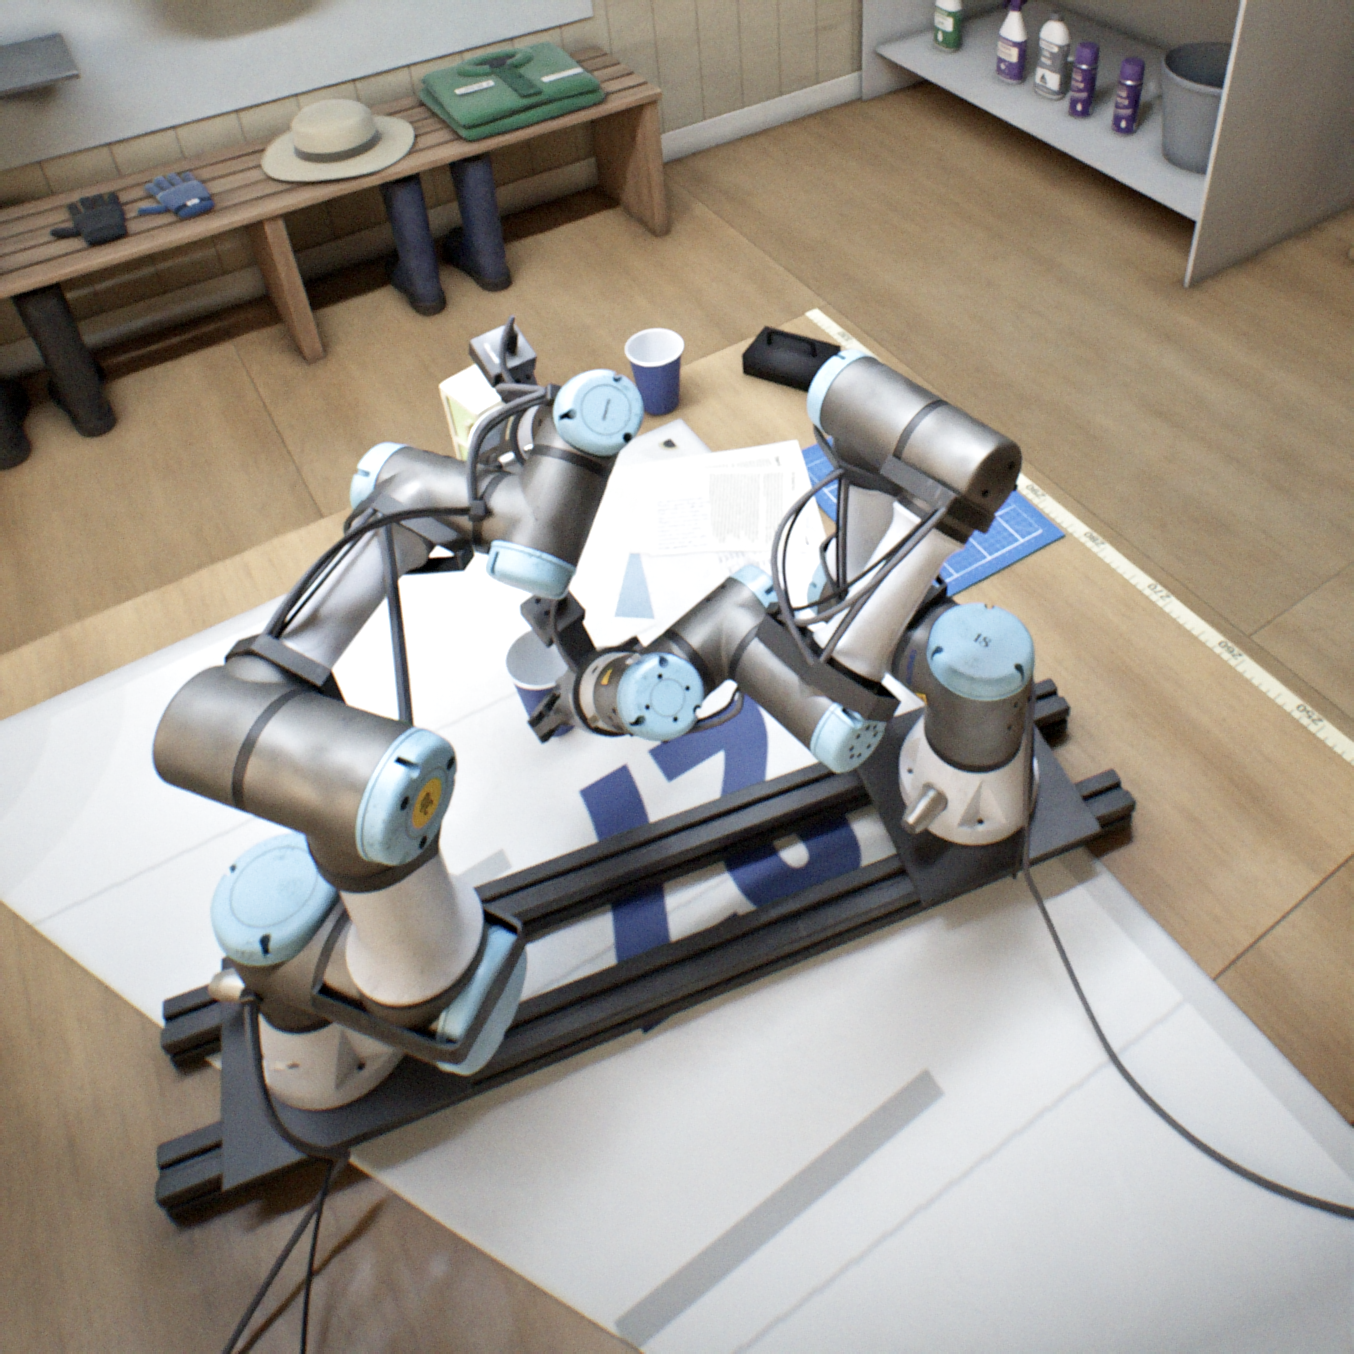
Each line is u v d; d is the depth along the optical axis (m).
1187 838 1.147
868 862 1.134
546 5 3.080
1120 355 2.740
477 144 2.760
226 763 0.712
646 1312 0.863
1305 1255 0.882
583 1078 0.988
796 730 0.906
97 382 2.568
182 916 1.106
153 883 1.132
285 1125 0.924
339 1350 0.850
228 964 1.024
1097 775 1.158
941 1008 1.027
